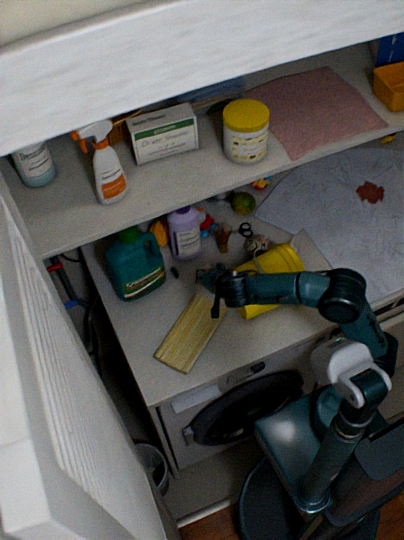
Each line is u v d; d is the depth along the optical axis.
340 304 1.046
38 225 1.277
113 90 0.419
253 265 1.553
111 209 1.285
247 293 1.170
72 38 0.370
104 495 0.562
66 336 0.704
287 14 0.423
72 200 1.312
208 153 1.365
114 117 1.470
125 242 1.510
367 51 1.577
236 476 2.253
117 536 0.513
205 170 1.332
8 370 0.346
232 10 0.402
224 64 0.441
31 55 0.367
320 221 1.815
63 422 0.474
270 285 1.119
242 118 1.248
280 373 1.820
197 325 1.631
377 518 1.881
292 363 1.817
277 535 1.883
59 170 1.375
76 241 1.241
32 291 0.552
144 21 0.381
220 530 2.135
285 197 1.885
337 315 1.077
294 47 0.454
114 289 1.733
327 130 1.378
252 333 1.610
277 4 0.412
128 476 0.888
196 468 2.285
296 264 1.530
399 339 1.993
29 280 0.560
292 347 1.603
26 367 0.377
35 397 0.373
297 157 1.328
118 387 2.518
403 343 2.055
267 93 1.478
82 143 1.128
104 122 1.120
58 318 0.688
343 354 0.699
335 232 1.785
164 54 0.411
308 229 1.802
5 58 0.361
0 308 0.372
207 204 1.894
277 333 1.603
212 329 1.617
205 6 0.390
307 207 1.853
